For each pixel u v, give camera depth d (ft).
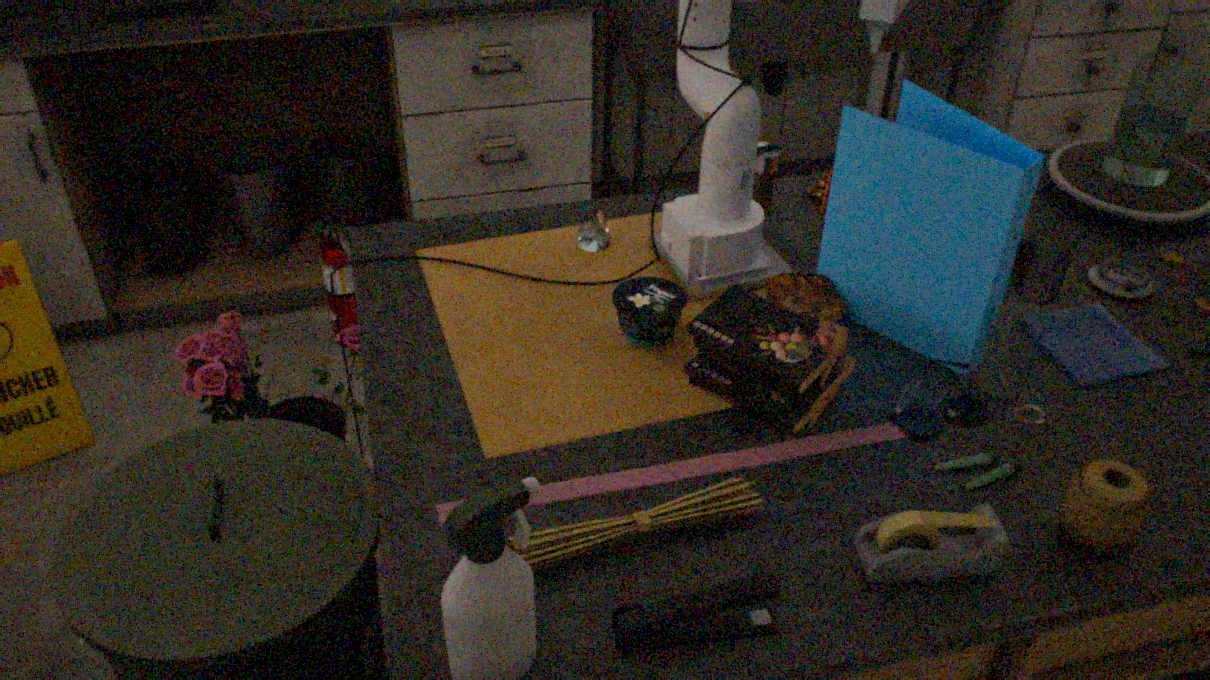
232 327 6.697
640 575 3.712
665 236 5.278
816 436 4.302
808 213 5.760
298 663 5.114
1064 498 3.861
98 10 7.984
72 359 9.375
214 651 4.727
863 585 3.683
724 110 4.723
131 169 9.601
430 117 8.963
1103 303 5.093
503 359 4.695
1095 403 4.487
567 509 3.965
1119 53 10.304
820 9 9.538
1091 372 4.628
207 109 10.455
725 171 4.896
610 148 11.378
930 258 4.489
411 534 3.856
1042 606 3.612
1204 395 4.536
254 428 5.933
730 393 4.400
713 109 4.766
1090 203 5.641
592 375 4.609
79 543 5.211
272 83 10.459
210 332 6.615
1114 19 10.046
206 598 4.891
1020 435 4.319
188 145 10.630
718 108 4.649
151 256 9.685
